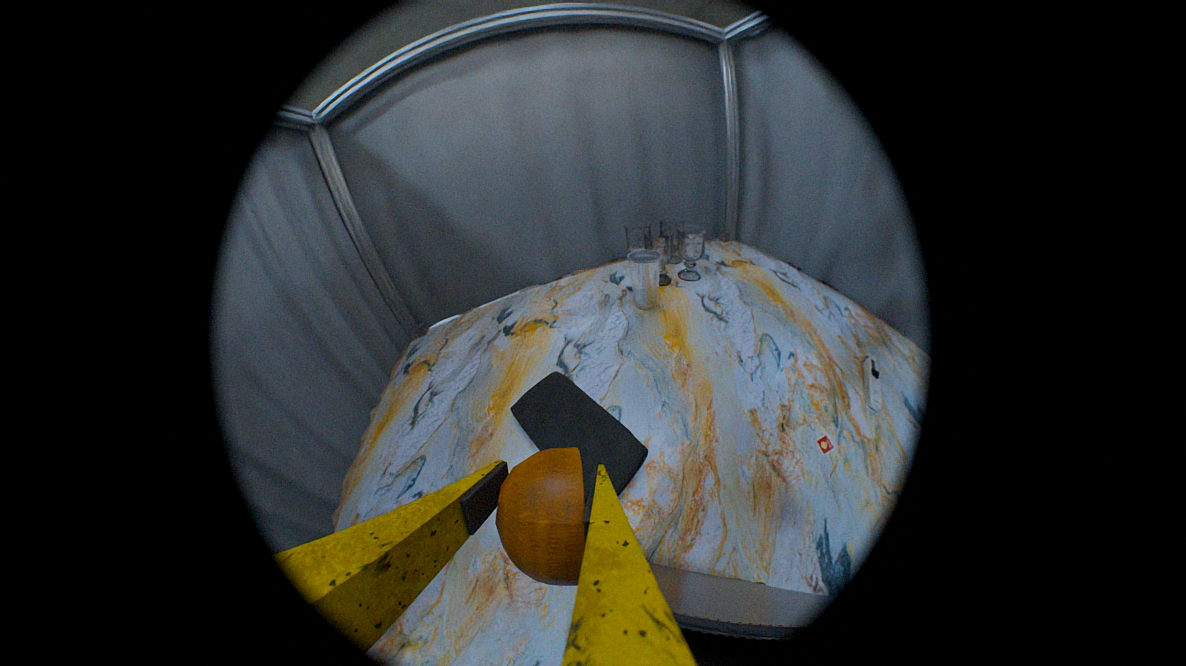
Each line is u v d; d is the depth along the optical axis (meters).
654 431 0.279
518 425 0.339
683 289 0.532
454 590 0.147
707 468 0.215
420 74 0.270
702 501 0.188
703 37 0.268
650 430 0.282
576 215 0.647
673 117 0.480
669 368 0.355
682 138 0.526
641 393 0.333
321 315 0.321
